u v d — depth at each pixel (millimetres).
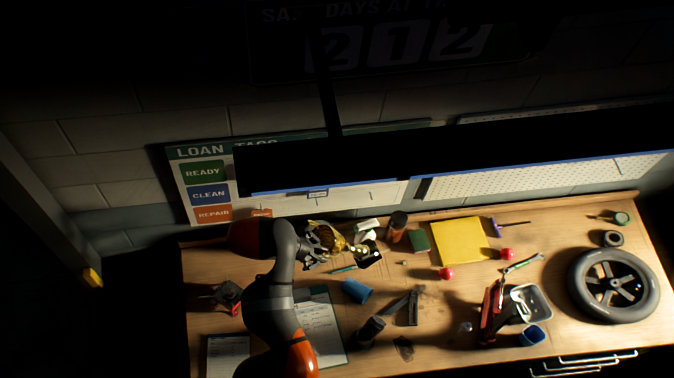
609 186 2813
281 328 1883
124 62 1626
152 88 1737
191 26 1539
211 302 2628
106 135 1915
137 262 2877
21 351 3310
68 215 2360
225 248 2726
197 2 1471
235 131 1988
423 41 1708
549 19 1225
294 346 1871
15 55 1558
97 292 2741
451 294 2682
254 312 1897
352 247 2355
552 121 1404
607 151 1390
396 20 1616
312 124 2012
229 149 2054
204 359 2536
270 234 1918
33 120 1802
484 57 1813
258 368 1875
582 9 1264
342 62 1741
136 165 2098
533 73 1925
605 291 2687
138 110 1820
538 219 2839
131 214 2424
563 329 2643
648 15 1754
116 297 2965
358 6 1551
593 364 2839
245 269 2691
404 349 2581
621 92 2099
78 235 2450
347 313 2632
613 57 1910
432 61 1795
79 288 3449
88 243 2580
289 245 1934
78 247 2428
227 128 1966
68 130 1867
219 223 2575
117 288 3000
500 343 2608
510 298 2686
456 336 2481
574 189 2793
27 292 3432
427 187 2553
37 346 3322
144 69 1660
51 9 1439
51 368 3281
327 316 2618
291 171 1330
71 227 2370
